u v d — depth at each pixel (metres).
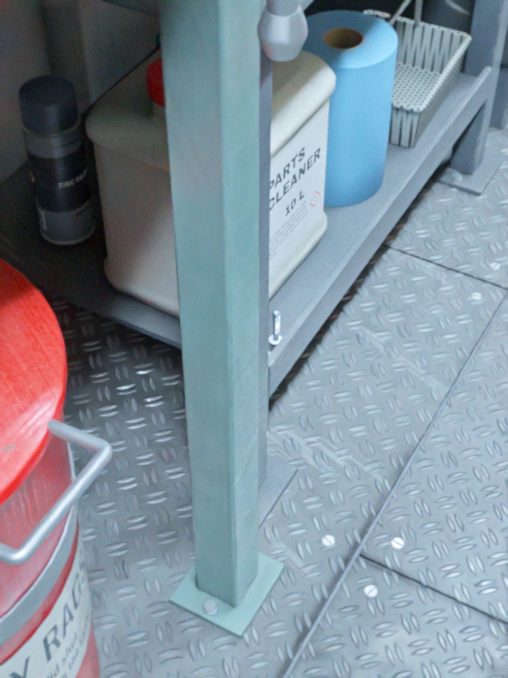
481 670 1.176
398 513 1.311
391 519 1.305
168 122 0.790
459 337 1.506
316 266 1.340
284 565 1.253
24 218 1.400
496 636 1.203
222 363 0.941
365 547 1.279
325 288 1.282
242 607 1.217
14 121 1.657
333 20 1.342
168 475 1.349
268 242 1.068
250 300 0.924
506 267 1.602
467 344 1.498
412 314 1.536
